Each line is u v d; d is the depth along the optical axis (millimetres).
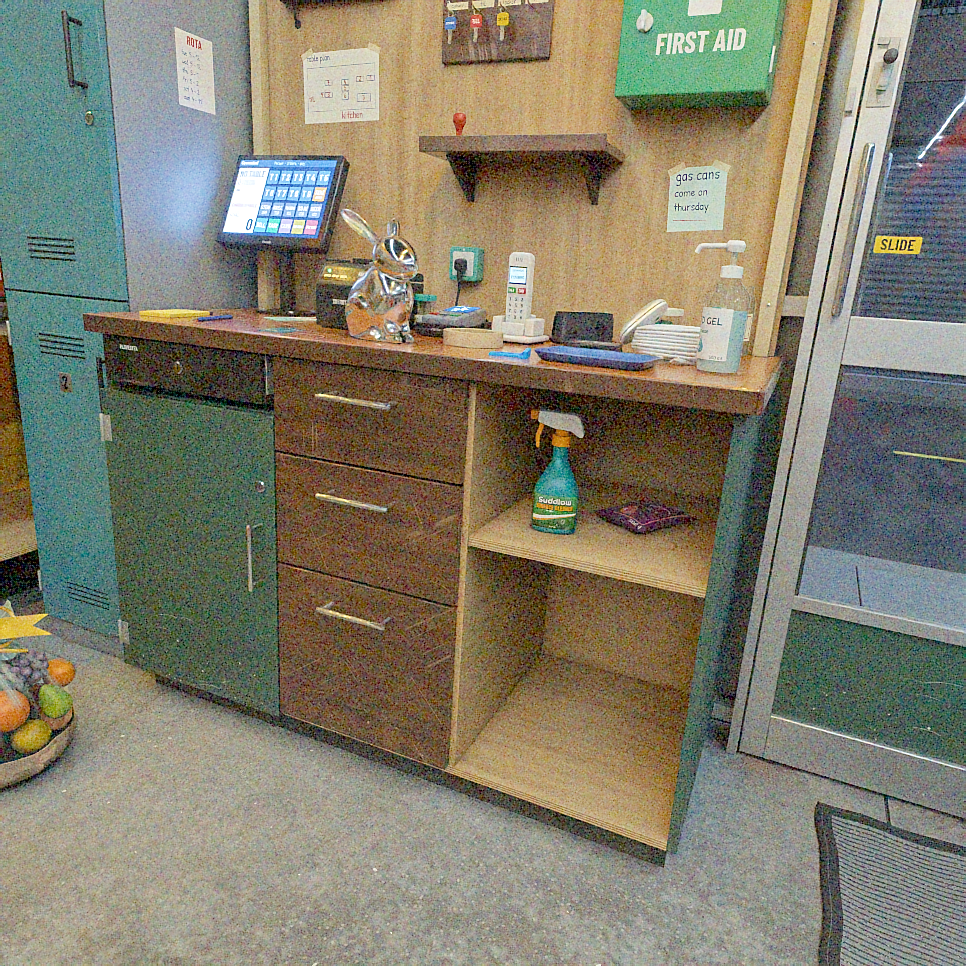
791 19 1347
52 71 1527
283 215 1705
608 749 1522
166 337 1428
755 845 1425
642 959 1174
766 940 1223
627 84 1376
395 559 1354
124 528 1640
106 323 1485
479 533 1322
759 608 1584
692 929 1234
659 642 1750
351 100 1735
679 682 1753
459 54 1595
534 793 1382
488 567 1425
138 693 1786
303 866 1310
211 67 1716
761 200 1434
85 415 1736
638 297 1572
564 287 1632
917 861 1405
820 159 1447
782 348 1552
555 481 1317
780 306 1464
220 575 1552
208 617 1598
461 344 1321
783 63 1367
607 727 1596
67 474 1813
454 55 1600
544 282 1648
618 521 1381
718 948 1203
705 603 1152
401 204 1746
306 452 1380
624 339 1358
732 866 1370
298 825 1403
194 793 1470
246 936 1172
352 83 1724
